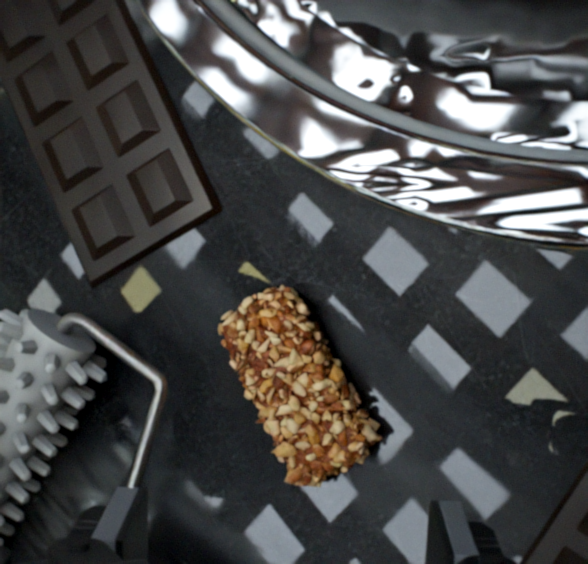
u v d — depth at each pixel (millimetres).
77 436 465
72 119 460
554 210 195
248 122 216
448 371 408
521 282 398
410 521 413
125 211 451
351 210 421
